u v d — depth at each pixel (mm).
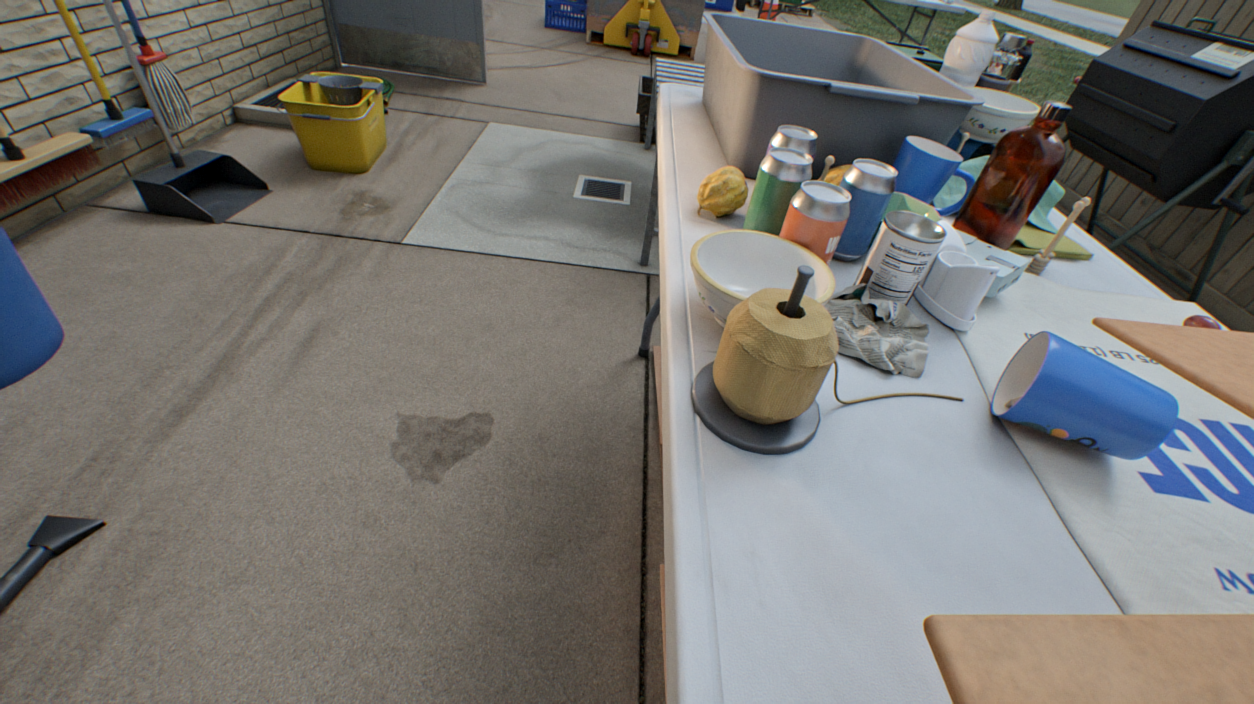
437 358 1531
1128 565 409
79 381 1304
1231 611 390
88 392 1284
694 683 307
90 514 1065
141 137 2075
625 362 1628
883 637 343
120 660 890
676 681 312
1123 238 2159
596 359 1620
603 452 1356
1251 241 2264
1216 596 399
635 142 3092
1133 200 2805
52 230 1739
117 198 1931
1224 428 553
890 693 318
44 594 948
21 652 880
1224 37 1959
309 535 1093
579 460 1327
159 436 1219
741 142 871
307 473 1199
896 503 426
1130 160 2177
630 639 1024
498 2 5823
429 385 1449
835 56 1211
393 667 936
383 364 1485
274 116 2551
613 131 3183
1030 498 449
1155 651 93
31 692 843
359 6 3211
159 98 2042
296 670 913
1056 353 461
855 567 378
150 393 1306
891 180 654
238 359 1427
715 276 603
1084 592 387
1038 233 867
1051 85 6357
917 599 366
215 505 1114
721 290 502
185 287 1616
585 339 1685
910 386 541
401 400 1396
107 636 913
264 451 1226
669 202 795
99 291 1553
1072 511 442
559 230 2182
